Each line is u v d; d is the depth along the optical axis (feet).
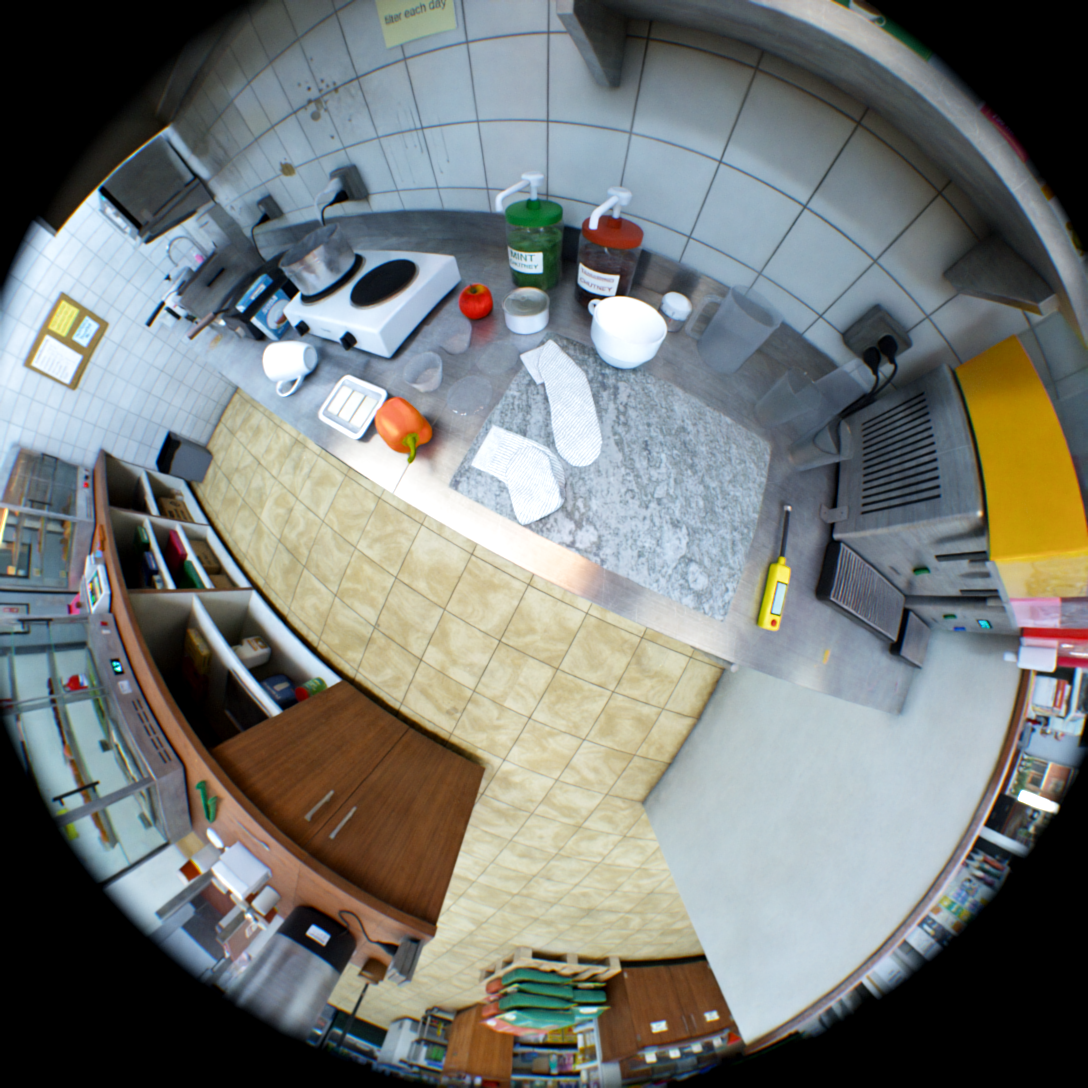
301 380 1.386
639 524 1.260
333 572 3.993
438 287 1.414
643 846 2.953
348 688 3.239
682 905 2.321
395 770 2.326
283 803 1.054
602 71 0.332
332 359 1.462
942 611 0.764
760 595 1.198
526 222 1.053
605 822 3.136
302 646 3.400
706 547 1.241
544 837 3.048
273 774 1.245
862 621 1.043
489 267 1.626
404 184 1.229
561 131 0.745
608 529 1.254
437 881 1.136
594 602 1.195
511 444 1.314
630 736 3.549
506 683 3.733
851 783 0.959
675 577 1.213
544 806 3.230
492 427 1.331
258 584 3.863
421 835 1.601
